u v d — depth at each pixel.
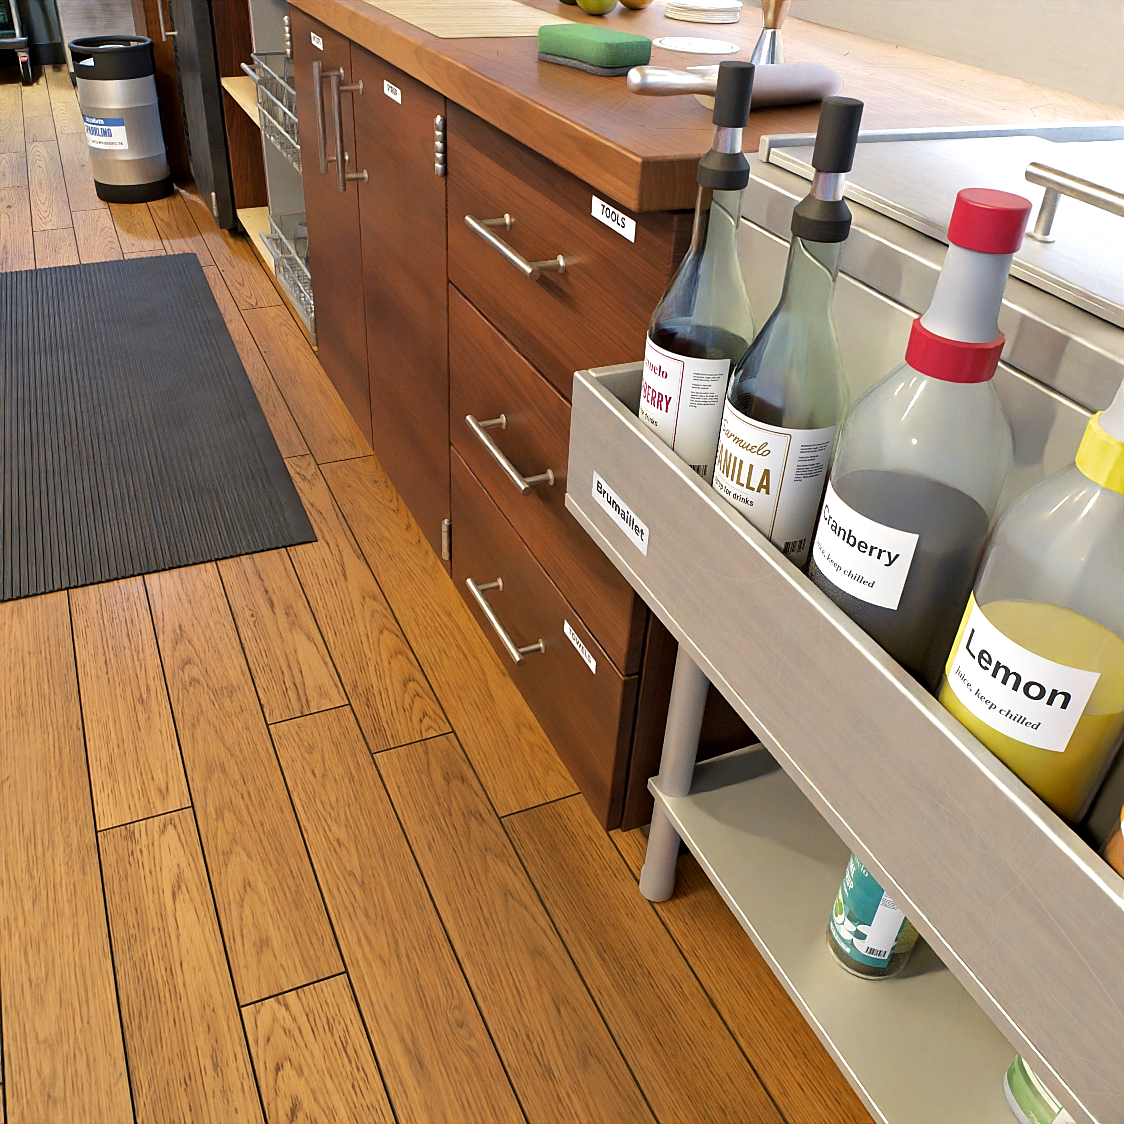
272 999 1.041
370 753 1.334
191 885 1.148
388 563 1.667
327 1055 0.996
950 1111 0.800
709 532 0.622
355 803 1.258
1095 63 0.980
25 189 3.241
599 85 0.898
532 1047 1.014
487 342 1.144
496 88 0.890
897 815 0.509
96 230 2.935
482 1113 0.957
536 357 1.024
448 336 1.271
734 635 0.620
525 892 1.164
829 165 0.526
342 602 1.579
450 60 0.977
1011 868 0.442
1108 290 0.495
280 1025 1.019
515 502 1.169
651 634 0.972
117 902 1.124
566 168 0.800
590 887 1.174
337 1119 0.945
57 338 2.310
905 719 0.488
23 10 4.786
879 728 0.508
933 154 0.706
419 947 1.100
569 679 1.129
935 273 0.547
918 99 0.929
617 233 0.817
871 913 0.844
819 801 0.572
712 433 0.692
